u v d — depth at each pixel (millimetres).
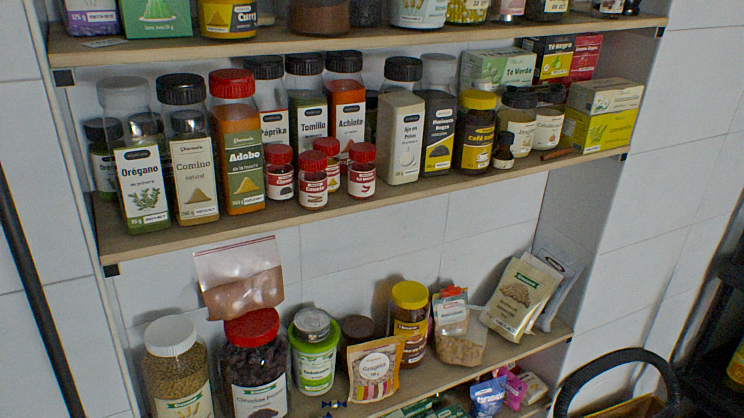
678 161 1187
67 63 542
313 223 1025
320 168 750
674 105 1082
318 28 660
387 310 1241
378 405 1092
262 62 752
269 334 930
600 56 1092
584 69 1069
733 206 1421
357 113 851
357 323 1149
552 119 987
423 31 738
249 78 684
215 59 798
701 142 1196
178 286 948
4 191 554
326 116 838
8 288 623
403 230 1147
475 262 1313
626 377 1608
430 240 1200
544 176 1287
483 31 768
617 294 1338
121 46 575
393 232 1135
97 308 688
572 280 1250
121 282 893
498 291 1309
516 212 1300
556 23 843
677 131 1130
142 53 571
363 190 806
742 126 1250
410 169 861
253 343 920
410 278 1228
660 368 1539
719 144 1238
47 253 625
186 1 609
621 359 1454
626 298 1371
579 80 1077
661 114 1075
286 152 762
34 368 684
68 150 584
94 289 674
